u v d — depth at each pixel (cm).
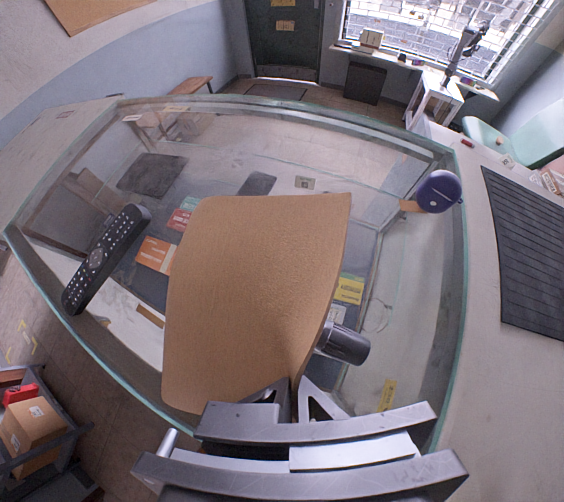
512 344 14.9
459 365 15.3
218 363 13.9
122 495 63.5
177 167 51.8
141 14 85.1
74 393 89.2
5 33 37.9
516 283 17.3
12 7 35.2
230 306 14.4
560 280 16.3
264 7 136.4
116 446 76.6
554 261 17.5
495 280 18.3
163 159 54.1
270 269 13.8
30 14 41.4
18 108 55.7
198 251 16.2
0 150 55.3
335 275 10.7
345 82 172.2
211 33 148.3
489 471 10.0
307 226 13.4
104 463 71.2
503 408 12.3
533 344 14.3
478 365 14.8
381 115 176.2
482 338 15.9
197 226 17.2
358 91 175.4
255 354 13.2
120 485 66.1
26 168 39.8
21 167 41.1
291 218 14.4
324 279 11.1
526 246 19.0
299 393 9.0
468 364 15.1
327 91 198.8
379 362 33.4
